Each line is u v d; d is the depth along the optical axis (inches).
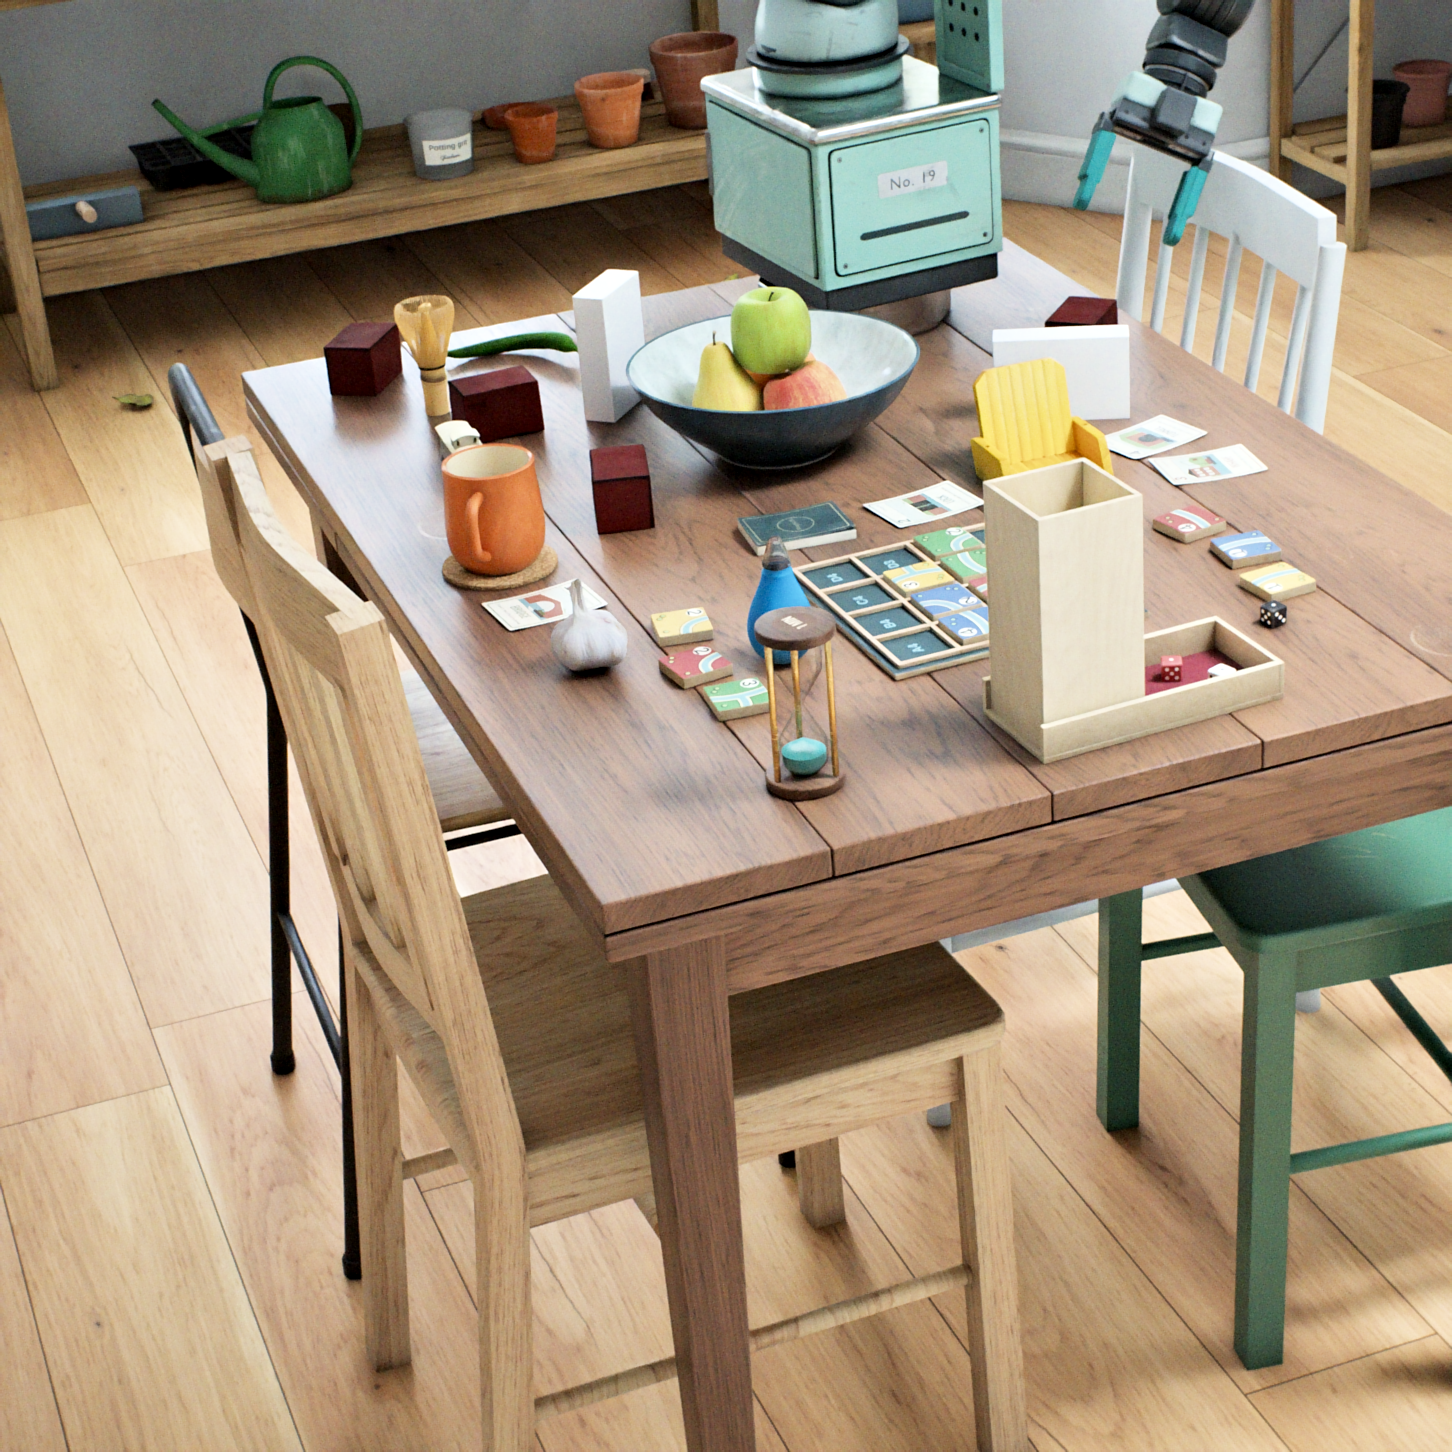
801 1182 113.81
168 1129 123.16
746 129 115.34
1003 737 86.18
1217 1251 110.81
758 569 98.14
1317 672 88.42
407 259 226.26
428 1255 114.15
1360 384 188.54
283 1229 116.34
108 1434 106.10
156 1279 114.06
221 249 206.43
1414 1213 111.99
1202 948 115.27
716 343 105.82
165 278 226.45
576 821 83.53
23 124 219.10
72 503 186.51
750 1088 90.91
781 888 81.06
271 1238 115.87
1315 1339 105.90
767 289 106.04
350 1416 106.01
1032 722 84.92
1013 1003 127.02
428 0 225.95
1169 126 106.67
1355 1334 105.99
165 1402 107.46
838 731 87.28
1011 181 227.78
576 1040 94.03
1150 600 93.77
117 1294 113.39
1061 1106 119.93
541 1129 89.76
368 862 89.90
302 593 83.40
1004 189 228.47
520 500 97.53
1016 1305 98.40
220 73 222.66
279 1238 115.83
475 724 89.88
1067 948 130.67
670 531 101.53
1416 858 100.30
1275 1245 102.48
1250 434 105.51
